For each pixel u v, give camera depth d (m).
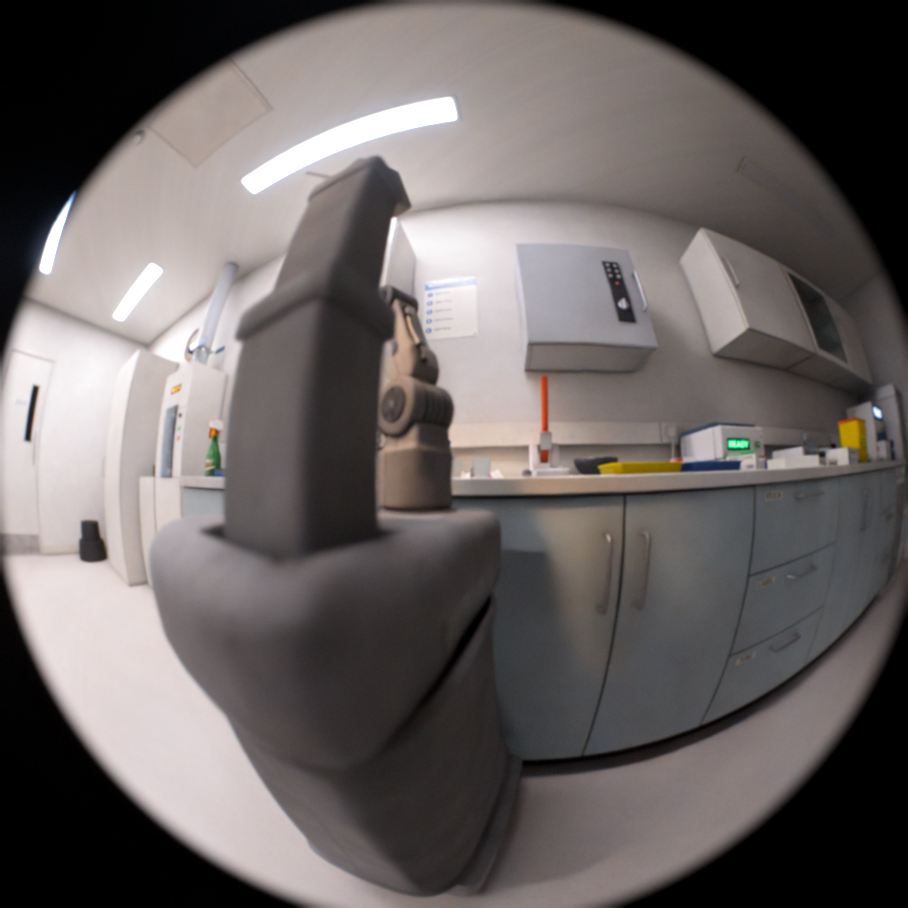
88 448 1.250
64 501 0.845
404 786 0.123
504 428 1.124
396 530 0.237
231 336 1.539
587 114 0.540
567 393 1.141
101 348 1.235
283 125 0.494
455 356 1.232
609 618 0.506
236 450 0.179
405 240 1.128
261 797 0.251
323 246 0.189
